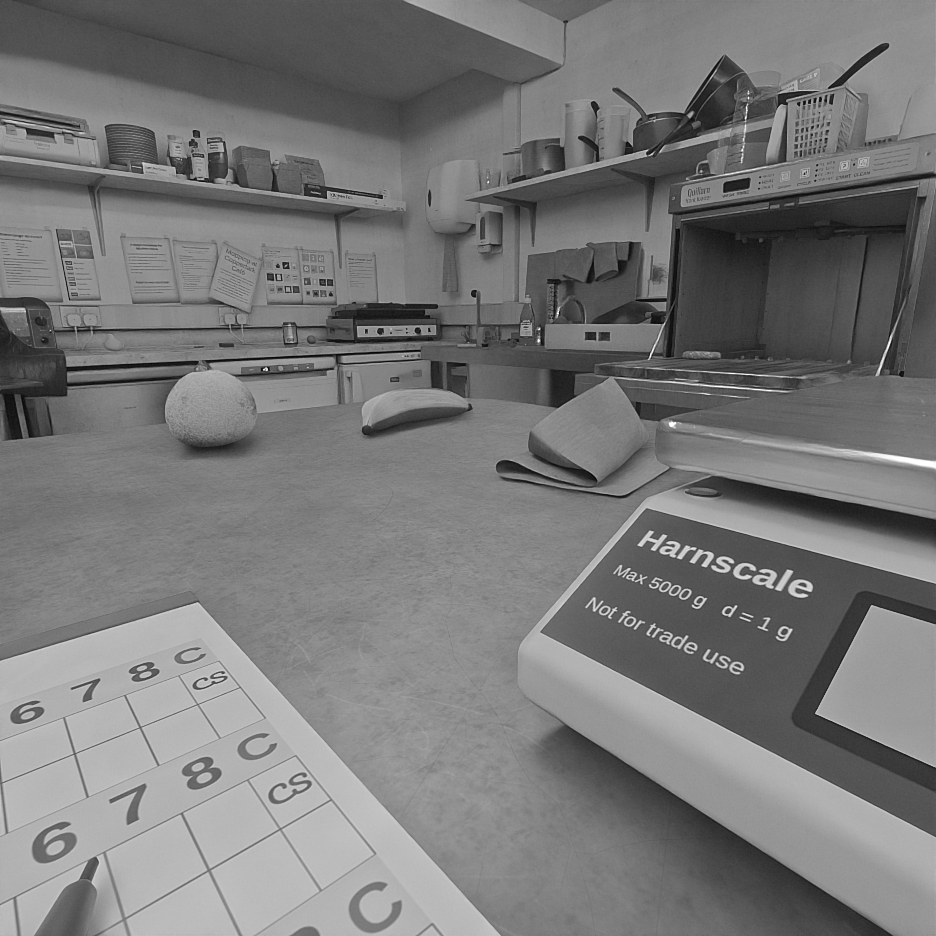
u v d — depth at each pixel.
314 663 0.203
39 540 0.321
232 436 0.543
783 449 0.165
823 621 0.137
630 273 2.437
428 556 0.294
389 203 3.245
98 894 0.116
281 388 2.679
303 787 0.143
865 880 0.103
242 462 0.496
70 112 2.492
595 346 1.994
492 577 0.270
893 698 0.118
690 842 0.132
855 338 1.831
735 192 1.488
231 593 0.256
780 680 0.130
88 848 0.127
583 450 0.413
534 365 2.196
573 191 2.586
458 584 0.263
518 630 0.224
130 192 2.681
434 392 0.683
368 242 3.500
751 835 0.118
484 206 3.080
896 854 0.100
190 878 0.120
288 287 3.232
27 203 2.454
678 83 2.212
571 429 0.423
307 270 3.285
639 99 2.339
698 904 0.118
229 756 0.153
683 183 1.586
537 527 0.334
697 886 0.122
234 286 3.006
